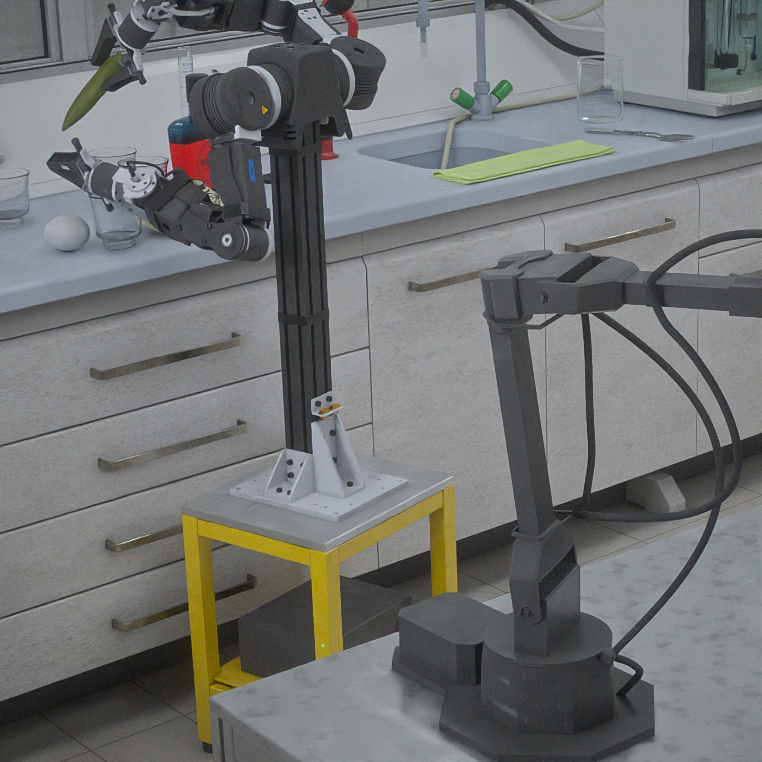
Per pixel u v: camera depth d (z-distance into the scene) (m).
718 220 4.247
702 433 4.372
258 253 3.068
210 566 3.408
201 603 3.406
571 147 4.013
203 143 3.687
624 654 2.017
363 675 1.995
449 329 3.830
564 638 1.872
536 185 3.840
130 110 4.007
